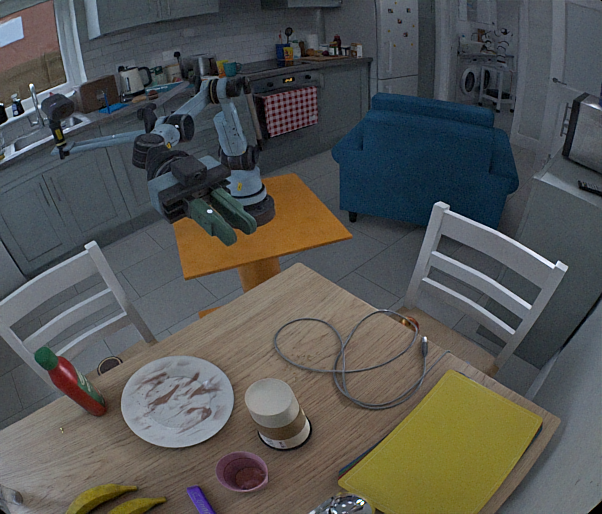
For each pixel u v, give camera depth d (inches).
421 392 22.35
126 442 19.77
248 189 39.10
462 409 19.91
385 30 99.21
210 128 86.86
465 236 33.60
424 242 37.23
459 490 15.22
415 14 103.20
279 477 18.10
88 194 73.89
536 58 98.56
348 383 23.56
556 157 43.14
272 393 16.67
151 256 82.13
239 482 17.72
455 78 153.27
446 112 62.98
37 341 30.38
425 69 132.16
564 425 19.33
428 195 72.76
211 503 16.48
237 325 28.34
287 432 17.28
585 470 10.16
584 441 13.34
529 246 43.08
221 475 16.23
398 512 14.72
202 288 72.79
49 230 70.67
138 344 40.51
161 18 68.03
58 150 29.19
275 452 19.59
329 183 104.36
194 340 27.24
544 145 101.10
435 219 35.02
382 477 16.85
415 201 75.08
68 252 78.98
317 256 78.79
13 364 55.75
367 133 68.86
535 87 107.21
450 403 20.43
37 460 17.23
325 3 94.42
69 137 62.20
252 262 37.05
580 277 38.19
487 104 181.93
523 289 47.06
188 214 17.57
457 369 23.46
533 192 38.82
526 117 118.59
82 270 32.56
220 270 36.32
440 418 19.65
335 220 41.73
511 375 50.74
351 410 21.81
